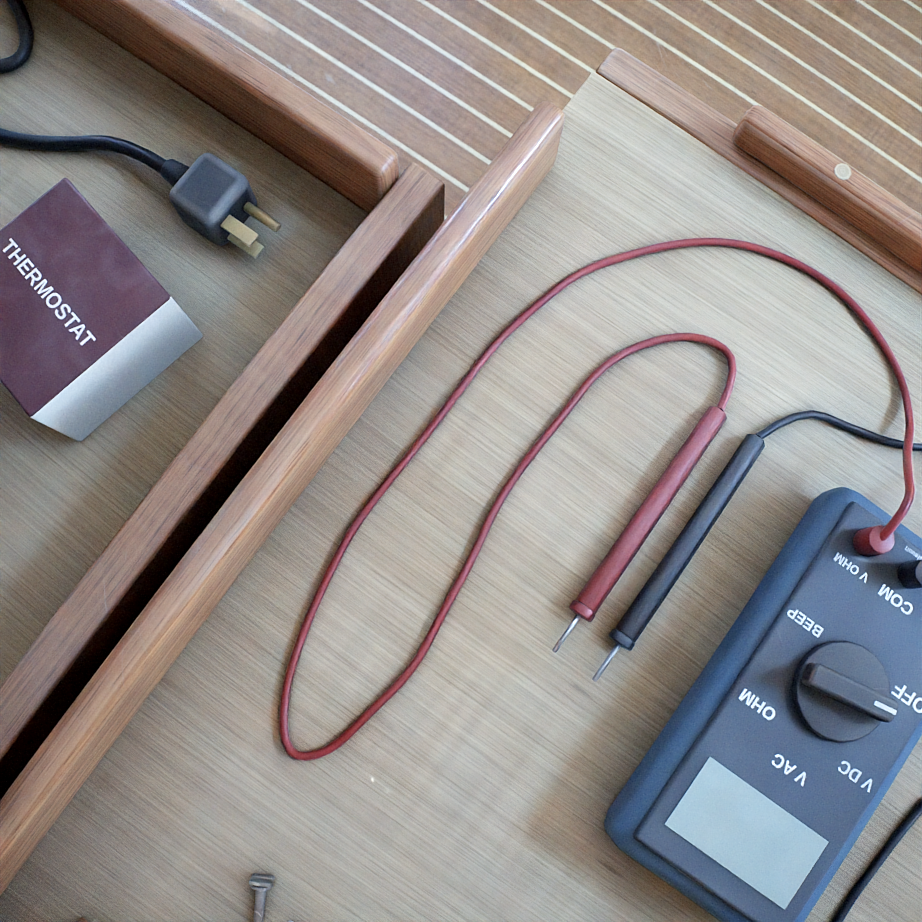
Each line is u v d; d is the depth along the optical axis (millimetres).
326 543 377
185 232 399
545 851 358
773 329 396
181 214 383
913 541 351
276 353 359
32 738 351
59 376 336
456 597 374
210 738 363
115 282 343
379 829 358
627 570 377
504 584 375
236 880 354
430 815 359
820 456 386
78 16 416
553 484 383
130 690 330
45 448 382
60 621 341
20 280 342
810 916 354
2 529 376
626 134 410
